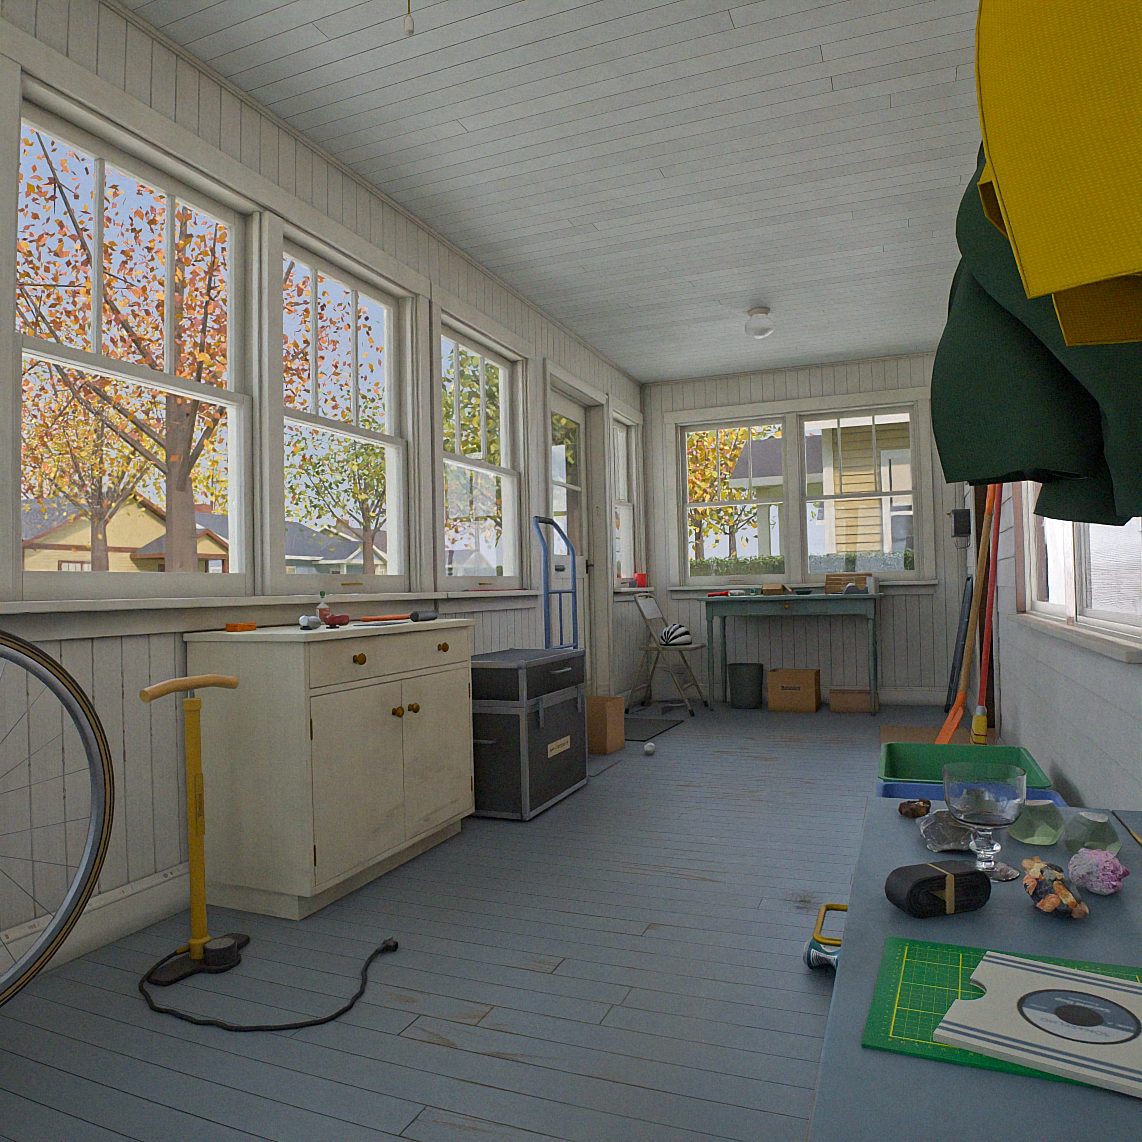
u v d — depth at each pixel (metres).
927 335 5.090
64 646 1.881
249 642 2.125
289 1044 1.487
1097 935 0.815
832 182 3.106
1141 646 1.482
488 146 2.806
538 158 2.896
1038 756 2.601
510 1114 1.274
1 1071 1.383
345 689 2.208
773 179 3.079
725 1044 1.461
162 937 1.971
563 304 4.425
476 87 2.463
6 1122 1.241
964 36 2.240
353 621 2.868
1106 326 0.521
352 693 2.235
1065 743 2.154
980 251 1.149
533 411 4.345
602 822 2.920
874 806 1.338
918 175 3.051
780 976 1.717
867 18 2.170
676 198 3.225
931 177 3.067
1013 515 3.029
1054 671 2.318
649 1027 1.529
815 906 2.092
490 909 2.134
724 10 2.139
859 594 5.064
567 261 3.838
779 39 2.260
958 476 1.172
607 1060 1.422
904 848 1.119
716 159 2.926
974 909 0.894
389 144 2.771
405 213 3.266
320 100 2.499
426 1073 1.392
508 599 4.011
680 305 4.480
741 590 5.741
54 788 1.843
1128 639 1.620
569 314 4.590
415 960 1.838
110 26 2.012
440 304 3.479
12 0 1.769
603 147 2.831
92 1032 1.523
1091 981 0.702
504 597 3.971
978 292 1.172
